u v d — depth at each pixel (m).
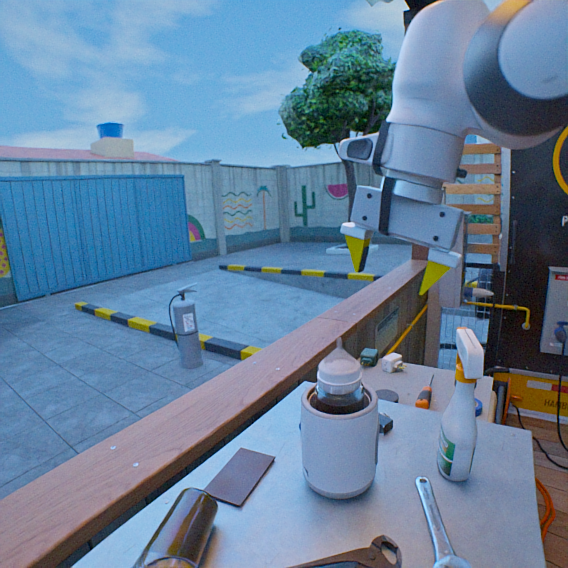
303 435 0.474
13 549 0.373
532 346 1.979
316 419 0.441
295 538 0.407
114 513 0.445
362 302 1.386
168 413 0.678
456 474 0.471
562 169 1.691
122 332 4.132
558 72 0.189
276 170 12.486
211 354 3.414
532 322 1.953
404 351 1.844
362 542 0.394
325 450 0.443
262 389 0.767
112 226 7.364
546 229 1.806
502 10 0.205
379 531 0.408
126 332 4.128
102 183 7.027
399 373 0.997
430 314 2.030
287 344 1.014
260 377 0.823
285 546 0.396
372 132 9.341
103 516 0.430
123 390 2.718
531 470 0.476
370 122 8.446
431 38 0.286
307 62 8.028
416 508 0.438
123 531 0.415
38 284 6.075
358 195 0.391
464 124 0.313
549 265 1.836
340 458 0.440
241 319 5.326
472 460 0.468
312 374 0.967
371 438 0.452
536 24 0.187
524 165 1.796
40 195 5.935
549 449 1.723
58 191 6.226
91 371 3.066
